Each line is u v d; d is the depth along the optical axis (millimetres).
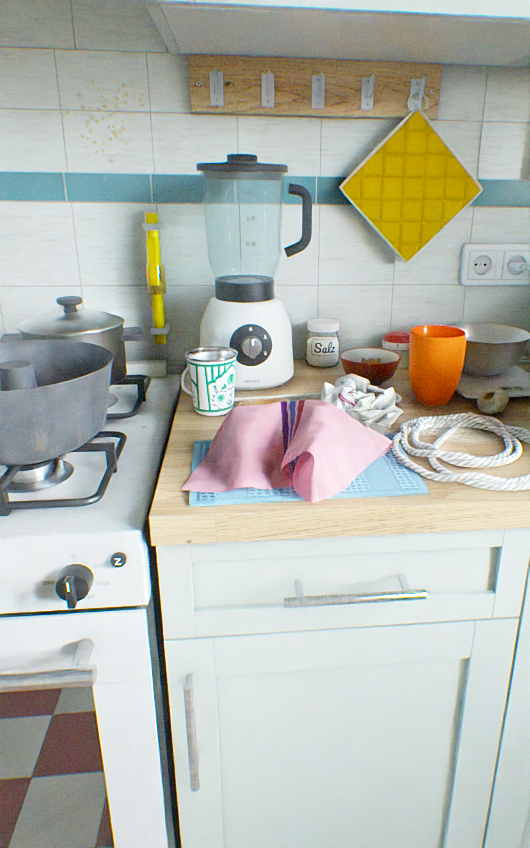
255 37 913
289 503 705
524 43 922
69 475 808
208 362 911
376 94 1093
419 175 1127
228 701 818
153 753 793
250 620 767
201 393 936
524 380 1095
